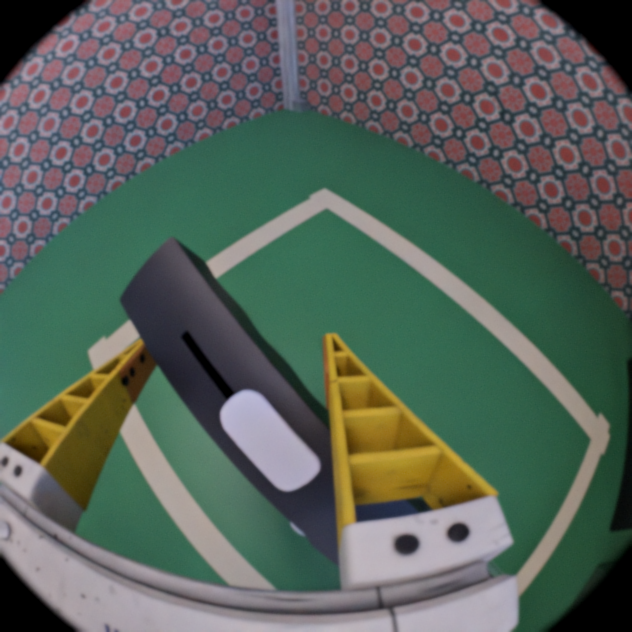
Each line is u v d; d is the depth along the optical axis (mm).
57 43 154
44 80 212
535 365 317
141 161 586
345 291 384
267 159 573
